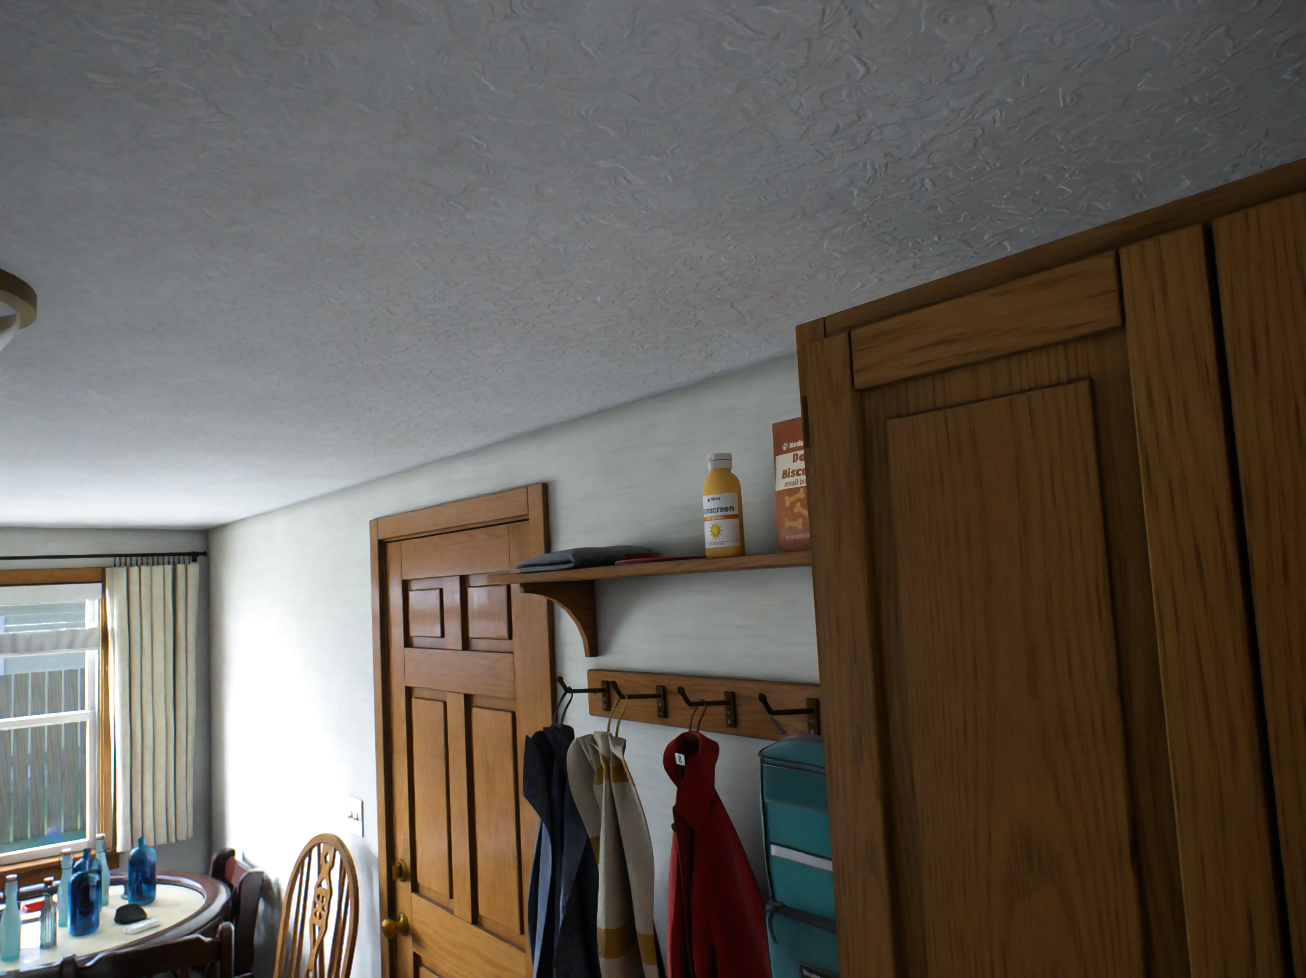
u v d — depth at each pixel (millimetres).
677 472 1791
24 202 889
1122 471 668
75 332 1304
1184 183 936
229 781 4208
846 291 1239
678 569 1473
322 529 3314
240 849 4057
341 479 2910
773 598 1589
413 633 2729
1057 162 879
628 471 1913
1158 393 640
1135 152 864
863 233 1039
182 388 1653
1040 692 706
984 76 726
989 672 740
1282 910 586
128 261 1048
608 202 934
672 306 1278
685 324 1366
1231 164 896
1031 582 713
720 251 1079
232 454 2373
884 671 828
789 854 1288
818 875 1249
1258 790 590
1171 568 632
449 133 786
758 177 889
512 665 2273
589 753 1740
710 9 631
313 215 941
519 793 2238
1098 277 674
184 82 697
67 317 1237
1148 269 647
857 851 836
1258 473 592
